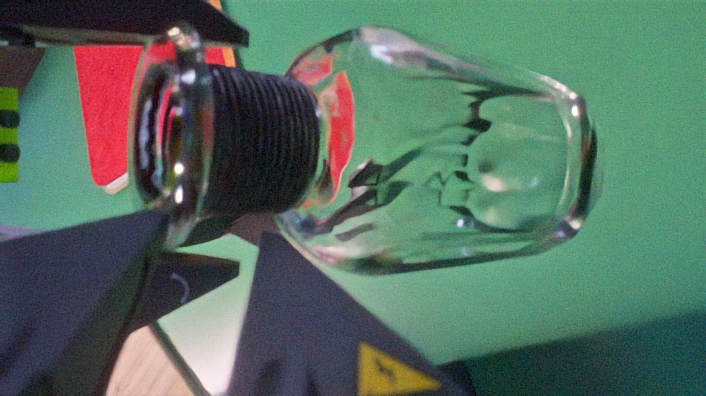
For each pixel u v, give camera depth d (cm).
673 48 31.8
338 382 6.6
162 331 49.5
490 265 35.3
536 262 33.9
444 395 6.8
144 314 12.9
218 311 46.4
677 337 29.7
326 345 7.3
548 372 32.7
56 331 6.2
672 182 30.8
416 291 37.7
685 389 29.1
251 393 6.0
